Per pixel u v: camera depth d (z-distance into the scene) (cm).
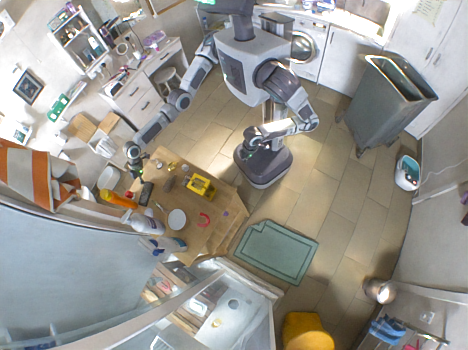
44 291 32.7
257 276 132.6
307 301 120.4
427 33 61.7
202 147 180.9
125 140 163.4
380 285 98.7
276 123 72.9
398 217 132.6
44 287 33.1
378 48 109.1
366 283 114.1
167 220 72.6
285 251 137.3
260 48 47.8
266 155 140.8
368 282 114.1
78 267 52.3
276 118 100.9
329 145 166.6
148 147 190.5
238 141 178.5
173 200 78.3
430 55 75.1
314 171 159.0
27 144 77.0
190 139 186.4
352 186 149.7
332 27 119.4
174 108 69.8
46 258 35.3
